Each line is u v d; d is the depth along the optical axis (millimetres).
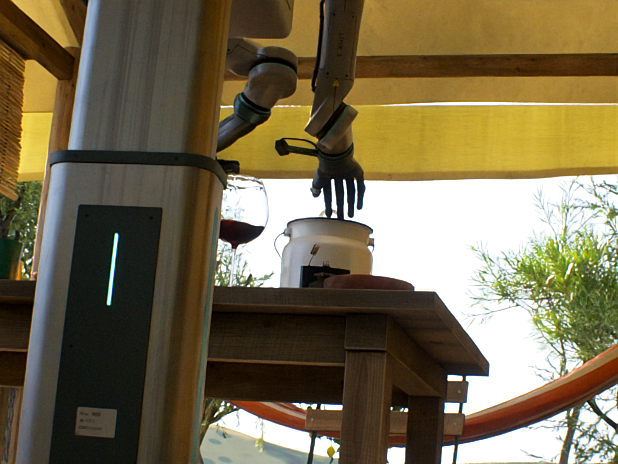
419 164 5135
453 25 4818
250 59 2077
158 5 1549
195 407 1448
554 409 4402
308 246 2443
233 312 2171
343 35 2091
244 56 2080
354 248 2450
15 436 4694
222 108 5402
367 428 2048
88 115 1525
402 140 5178
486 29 4806
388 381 2090
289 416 4411
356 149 5207
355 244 2458
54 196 1493
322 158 2160
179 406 1417
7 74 4649
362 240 2486
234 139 2115
